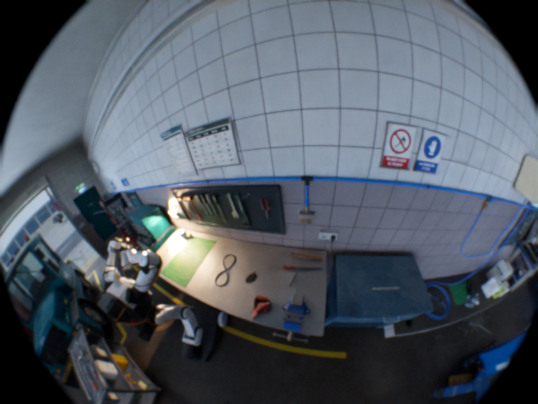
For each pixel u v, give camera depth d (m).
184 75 0.527
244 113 0.646
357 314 0.634
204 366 0.853
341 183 0.758
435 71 0.205
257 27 0.330
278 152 0.748
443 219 0.626
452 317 0.544
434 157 0.454
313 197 0.870
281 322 0.704
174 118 0.730
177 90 0.595
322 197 0.852
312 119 0.590
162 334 1.084
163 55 0.423
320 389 0.628
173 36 0.329
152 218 1.341
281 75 0.485
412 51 0.206
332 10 0.208
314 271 0.987
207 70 0.505
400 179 0.618
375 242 0.956
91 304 0.882
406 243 0.869
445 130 0.349
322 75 0.443
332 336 1.078
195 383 0.660
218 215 1.222
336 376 0.708
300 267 1.024
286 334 1.184
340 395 0.527
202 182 0.989
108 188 2.070
